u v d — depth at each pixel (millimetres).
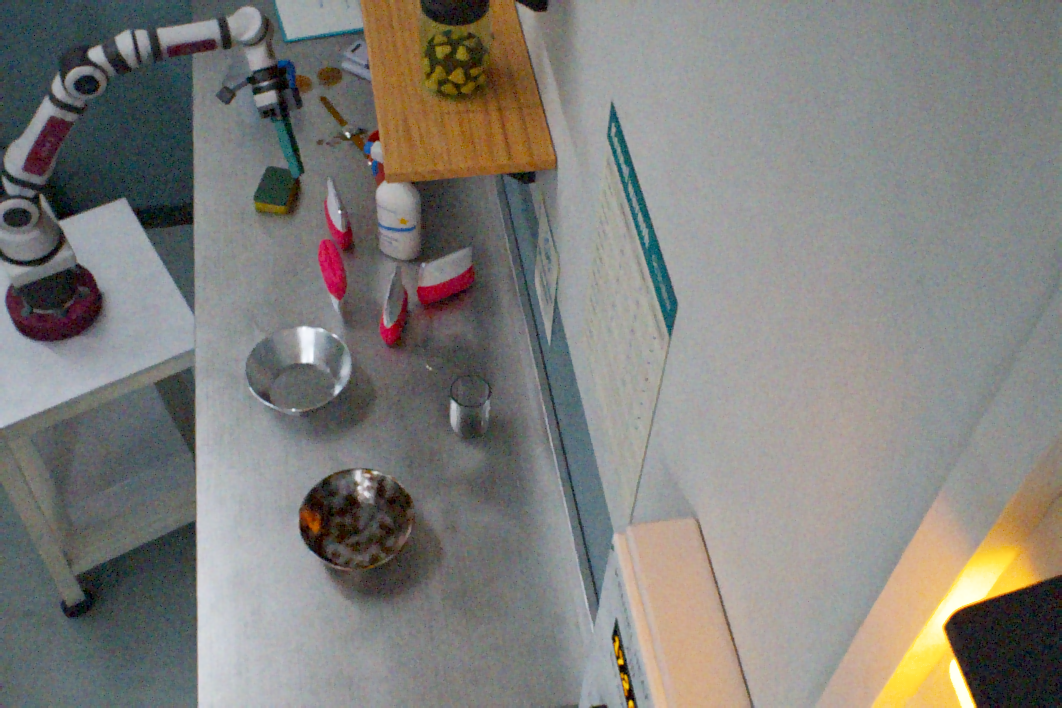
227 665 1785
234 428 2041
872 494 770
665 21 1116
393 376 2120
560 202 1732
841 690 789
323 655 1800
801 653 932
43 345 2339
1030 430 534
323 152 2459
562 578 1891
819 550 872
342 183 2407
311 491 1899
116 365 2316
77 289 2357
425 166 1695
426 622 1838
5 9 2924
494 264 2289
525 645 1821
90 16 2976
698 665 1085
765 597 1004
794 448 900
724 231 1010
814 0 779
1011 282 584
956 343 643
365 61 2598
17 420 2232
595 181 1486
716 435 1094
